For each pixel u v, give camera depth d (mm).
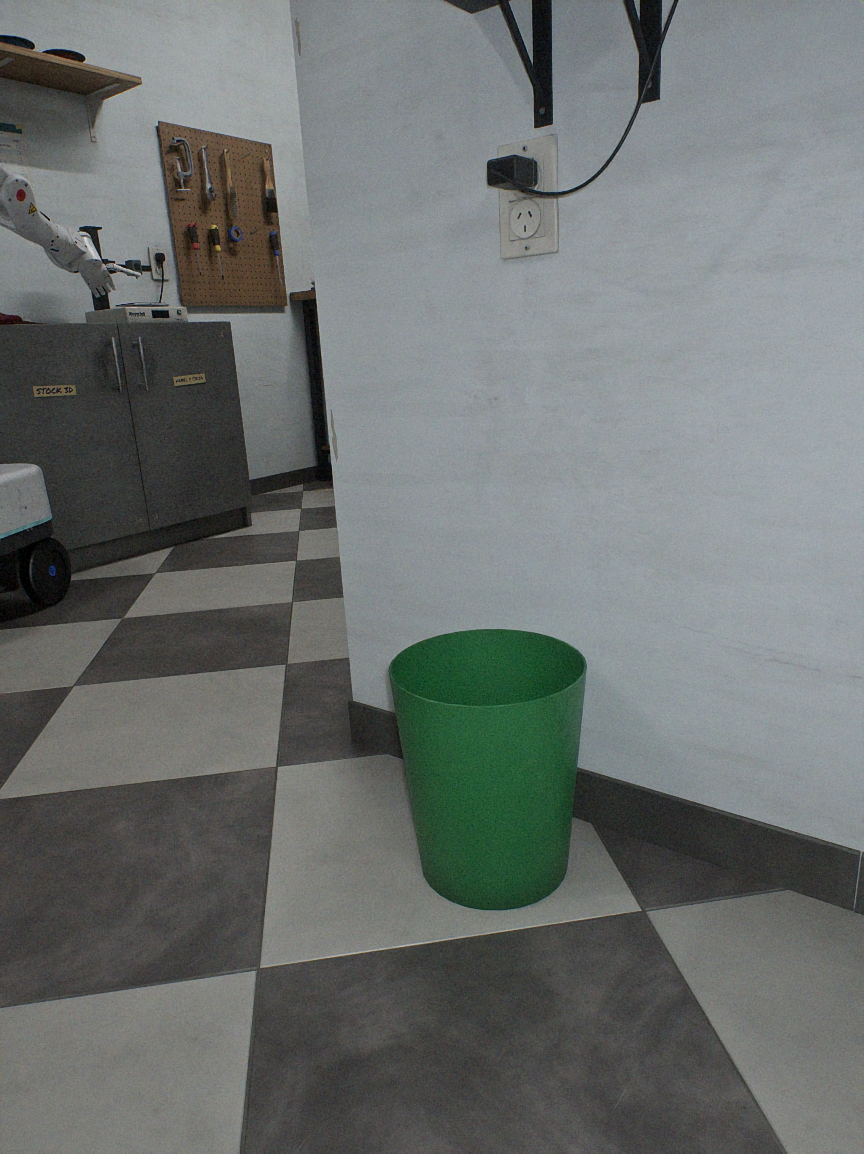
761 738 891
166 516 2691
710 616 889
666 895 915
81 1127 674
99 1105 694
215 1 3180
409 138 957
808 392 768
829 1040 717
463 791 852
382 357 1071
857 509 770
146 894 967
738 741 909
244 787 1195
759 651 866
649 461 884
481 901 904
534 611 1032
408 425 1075
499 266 931
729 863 951
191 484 2755
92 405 2427
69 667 1709
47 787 1226
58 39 2717
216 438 2813
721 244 780
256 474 3681
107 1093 705
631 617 949
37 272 2767
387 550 1160
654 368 853
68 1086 714
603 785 1032
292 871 995
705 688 916
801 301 751
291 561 2476
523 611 1042
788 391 779
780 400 785
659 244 815
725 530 853
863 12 665
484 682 1037
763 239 756
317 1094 693
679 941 845
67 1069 731
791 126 718
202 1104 690
